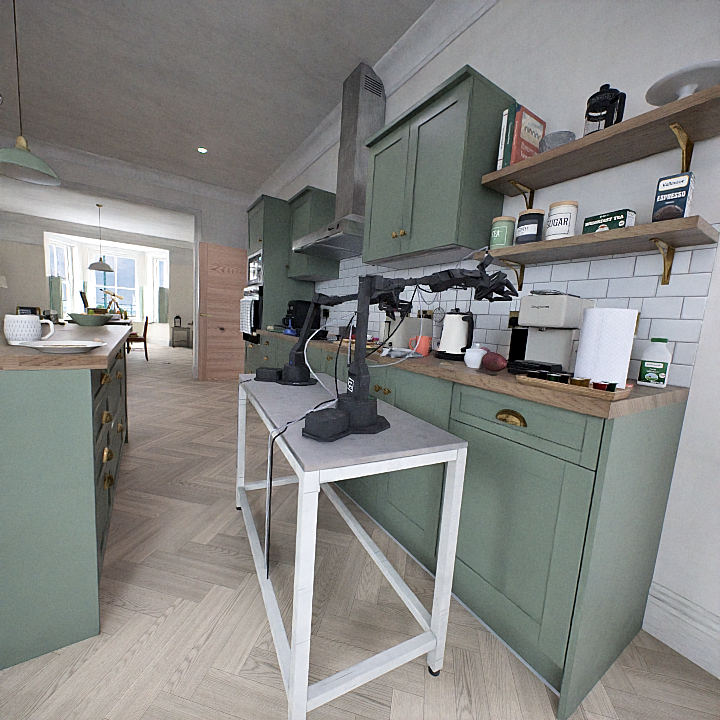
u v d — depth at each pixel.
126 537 1.505
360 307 0.966
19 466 0.895
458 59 1.914
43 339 1.100
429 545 1.316
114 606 1.157
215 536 1.551
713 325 1.062
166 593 1.224
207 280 4.799
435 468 1.284
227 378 5.152
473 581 1.139
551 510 0.922
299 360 1.575
